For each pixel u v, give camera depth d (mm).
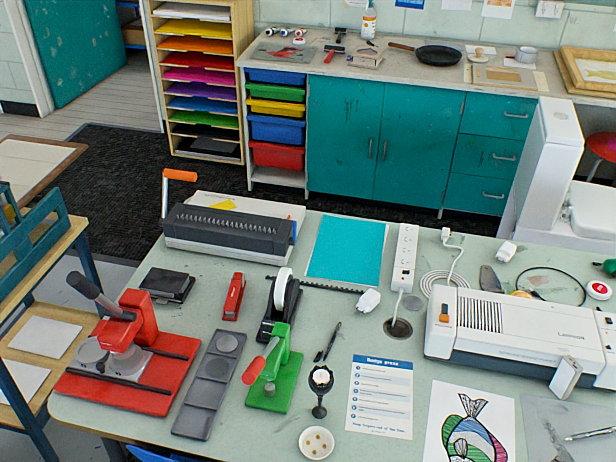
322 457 1090
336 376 1265
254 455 1107
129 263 2554
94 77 4126
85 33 3924
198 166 3248
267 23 2949
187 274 1451
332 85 2514
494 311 1334
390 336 1364
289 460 1100
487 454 1114
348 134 2656
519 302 1318
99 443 1832
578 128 1949
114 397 1188
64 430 1867
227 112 2995
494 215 2773
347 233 1684
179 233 1567
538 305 1310
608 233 2080
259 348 1327
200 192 1776
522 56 2532
